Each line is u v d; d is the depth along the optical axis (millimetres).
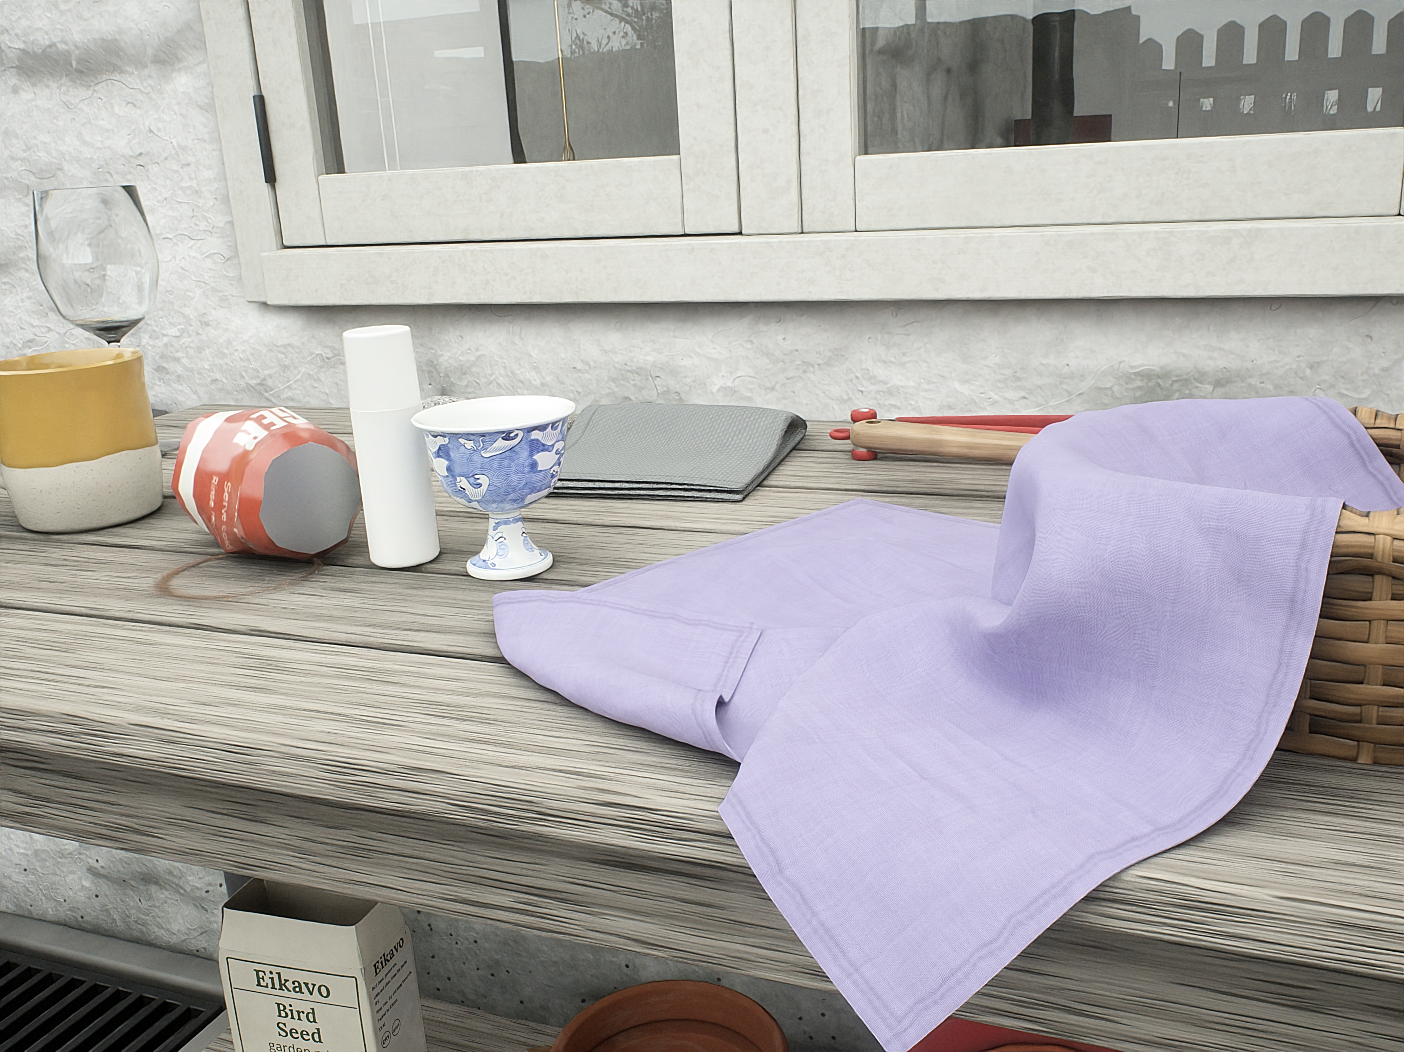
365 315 1102
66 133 1156
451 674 494
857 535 634
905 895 353
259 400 1157
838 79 886
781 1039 823
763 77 901
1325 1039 375
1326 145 788
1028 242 842
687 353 978
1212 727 372
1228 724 369
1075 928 395
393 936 927
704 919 448
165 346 1171
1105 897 345
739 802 375
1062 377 887
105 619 592
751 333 962
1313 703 385
